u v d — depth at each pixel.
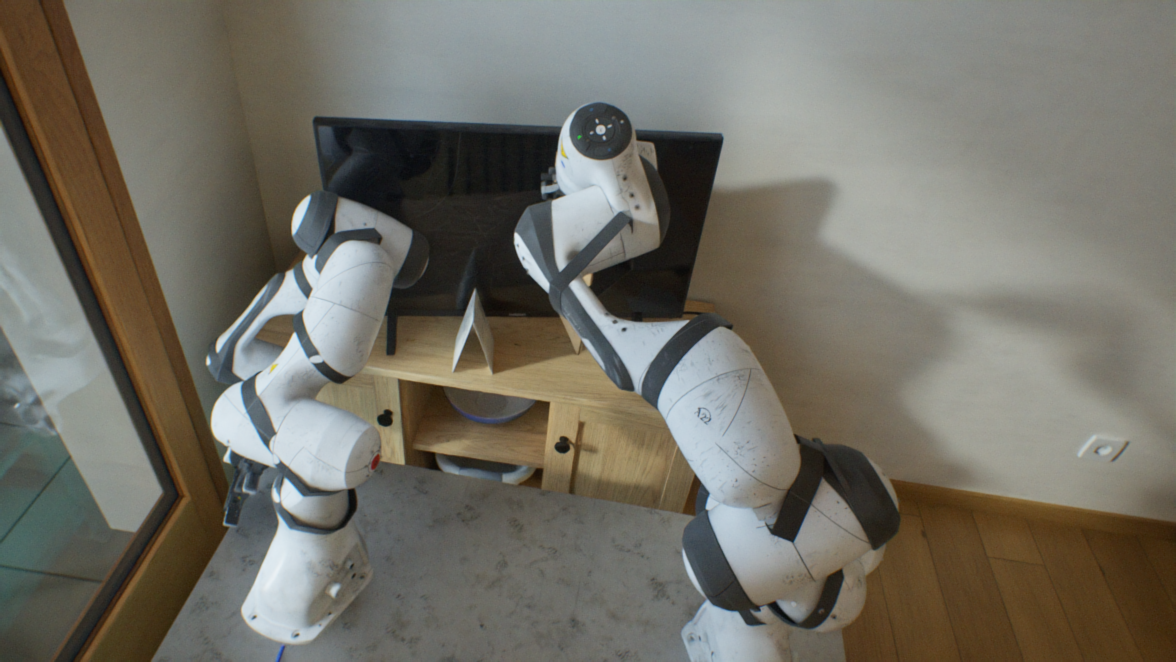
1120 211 1.536
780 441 0.676
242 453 1.066
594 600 1.296
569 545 1.373
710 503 1.040
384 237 1.171
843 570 0.765
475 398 1.825
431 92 1.534
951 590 1.965
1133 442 1.947
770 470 0.665
